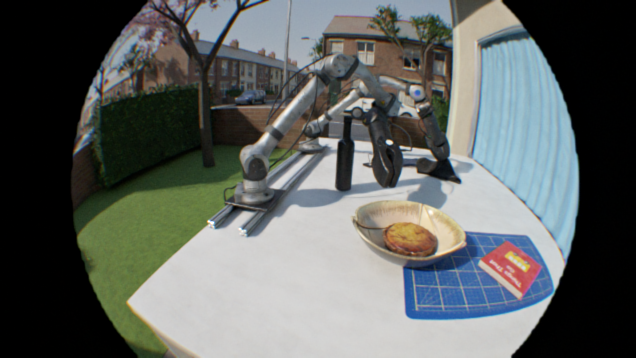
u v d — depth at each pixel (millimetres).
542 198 593
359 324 307
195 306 303
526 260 373
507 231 537
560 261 329
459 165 1175
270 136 585
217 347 242
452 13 1634
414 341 269
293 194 731
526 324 214
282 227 553
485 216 628
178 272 367
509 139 894
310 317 318
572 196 344
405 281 391
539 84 541
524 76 667
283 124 586
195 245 453
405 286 379
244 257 439
